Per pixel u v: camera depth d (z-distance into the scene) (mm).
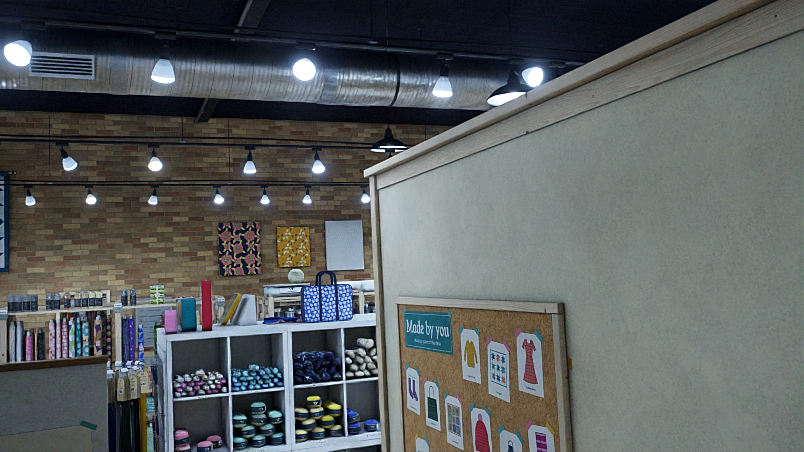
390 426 3201
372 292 6935
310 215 10151
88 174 9124
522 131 2090
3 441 2148
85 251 9035
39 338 6237
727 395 1408
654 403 1602
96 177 9156
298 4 5872
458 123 10945
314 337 4923
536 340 2026
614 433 1735
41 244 8858
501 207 2230
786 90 1271
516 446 2141
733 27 1368
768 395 1318
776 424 1303
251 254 9764
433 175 2710
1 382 2160
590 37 7094
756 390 1343
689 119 1488
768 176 1309
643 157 1621
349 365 4663
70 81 4796
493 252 2283
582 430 1856
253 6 5687
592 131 1794
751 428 1355
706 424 1460
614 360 1730
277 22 6261
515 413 2144
